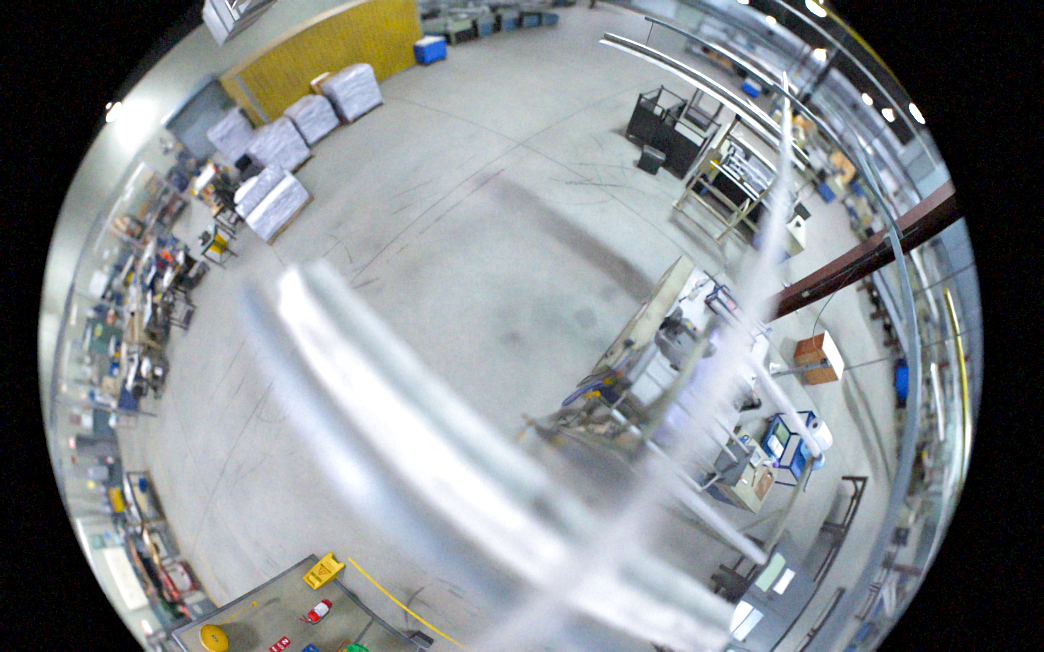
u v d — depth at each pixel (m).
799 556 0.052
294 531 2.618
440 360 3.162
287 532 2.604
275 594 1.532
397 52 4.323
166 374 3.094
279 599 1.517
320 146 4.258
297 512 2.692
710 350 1.980
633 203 3.691
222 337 3.262
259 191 2.879
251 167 3.048
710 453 2.039
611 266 3.427
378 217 3.651
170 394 2.996
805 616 1.330
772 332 3.232
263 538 2.537
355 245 3.546
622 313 3.282
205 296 3.476
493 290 3.349
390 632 2.225
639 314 2.388
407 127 4.211
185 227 4.126
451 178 3.798
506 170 3.825
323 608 1.790
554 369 3.134
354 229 3.616
